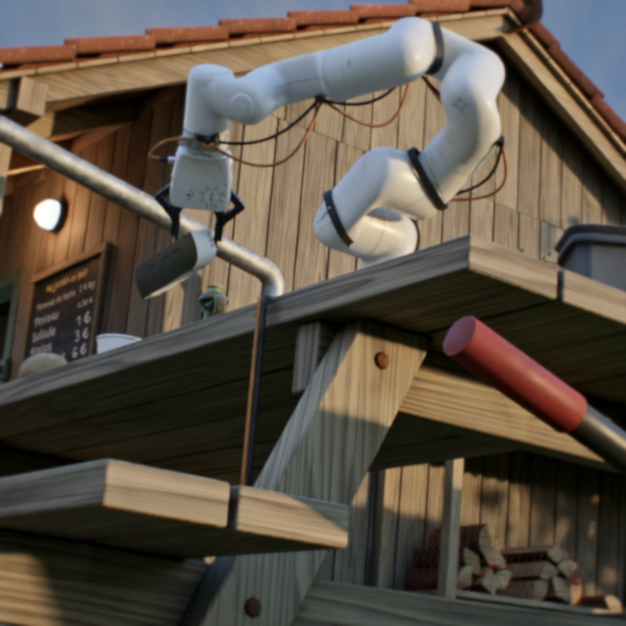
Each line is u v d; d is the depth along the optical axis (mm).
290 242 5226
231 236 5057
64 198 5788
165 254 2298
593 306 1468
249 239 5106
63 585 1311
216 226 2279
